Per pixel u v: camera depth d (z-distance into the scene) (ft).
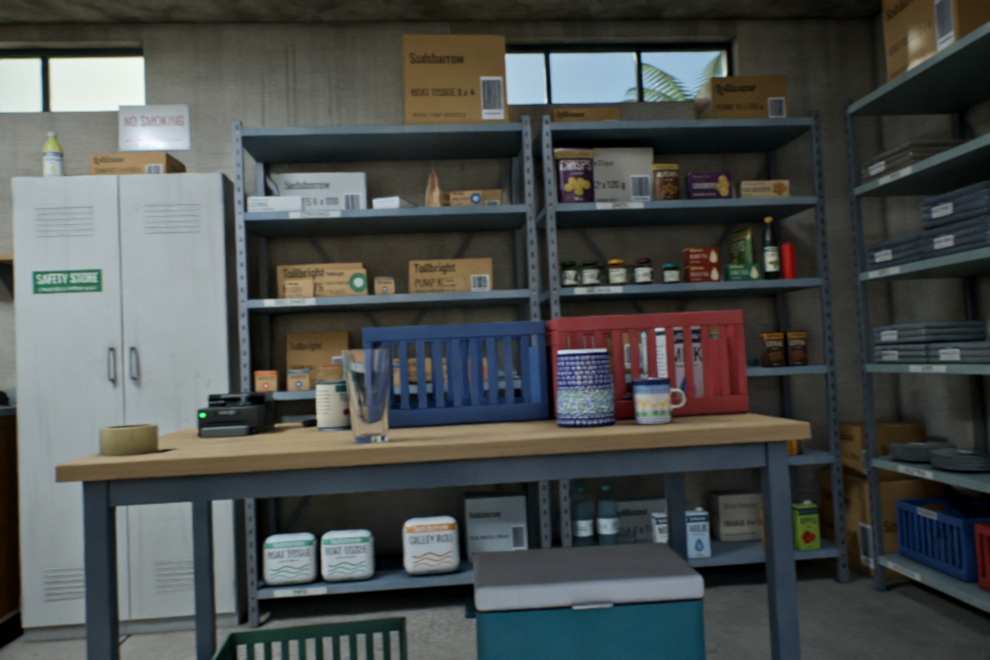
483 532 10.813
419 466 4.465
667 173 10.678
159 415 9.942
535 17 11.979
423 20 11.901
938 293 11.293
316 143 10.653
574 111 11.195
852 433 11.373
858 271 10.360
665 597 5.052
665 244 12.141
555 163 10.668
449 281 10.342
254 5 11.155
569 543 10.289
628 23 12.244
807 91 12.462
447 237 11.838
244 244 10.080
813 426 12.227
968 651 8.090
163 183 10.073
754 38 12.421
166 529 9.889
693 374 5.357
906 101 10.007
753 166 12.326
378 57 11.864
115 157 10.432
